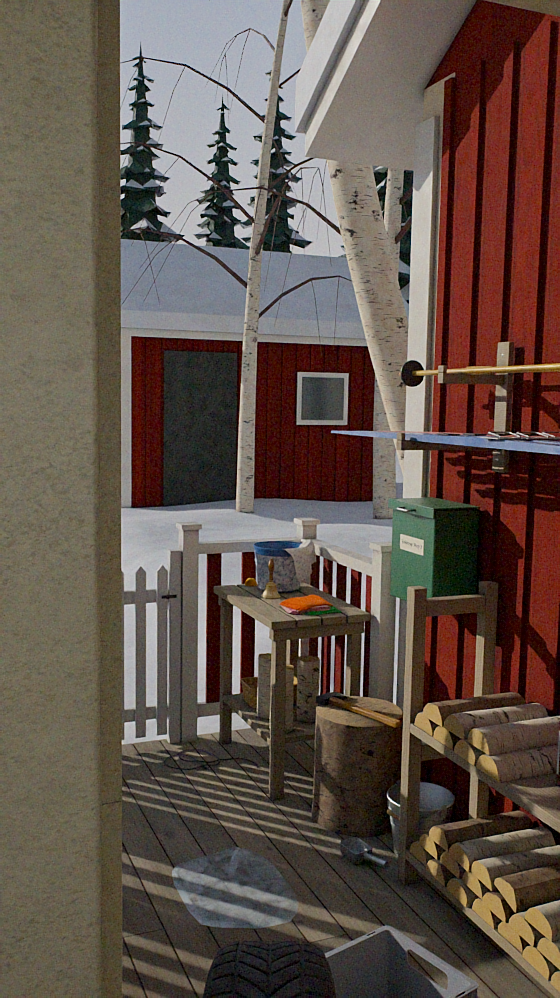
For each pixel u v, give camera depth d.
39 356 0.814
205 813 3.347
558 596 2.637
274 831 3.218
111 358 0.982
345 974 2.191
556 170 2.619
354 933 2.611
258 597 3.771
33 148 0.793
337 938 2.585
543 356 2.695
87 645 0.860
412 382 3.018
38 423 0.820
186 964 2.454
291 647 4.089
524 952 2.308
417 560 3.014
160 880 2.878
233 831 3.212
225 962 1.493
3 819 0.848
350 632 3.508
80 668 0.860
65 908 0.881
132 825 3.243
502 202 2.831
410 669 2.799
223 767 3.767
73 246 0.815
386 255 4.471
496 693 2.957
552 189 2.638
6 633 0.830
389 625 3.498
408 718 2.819
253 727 3.638
